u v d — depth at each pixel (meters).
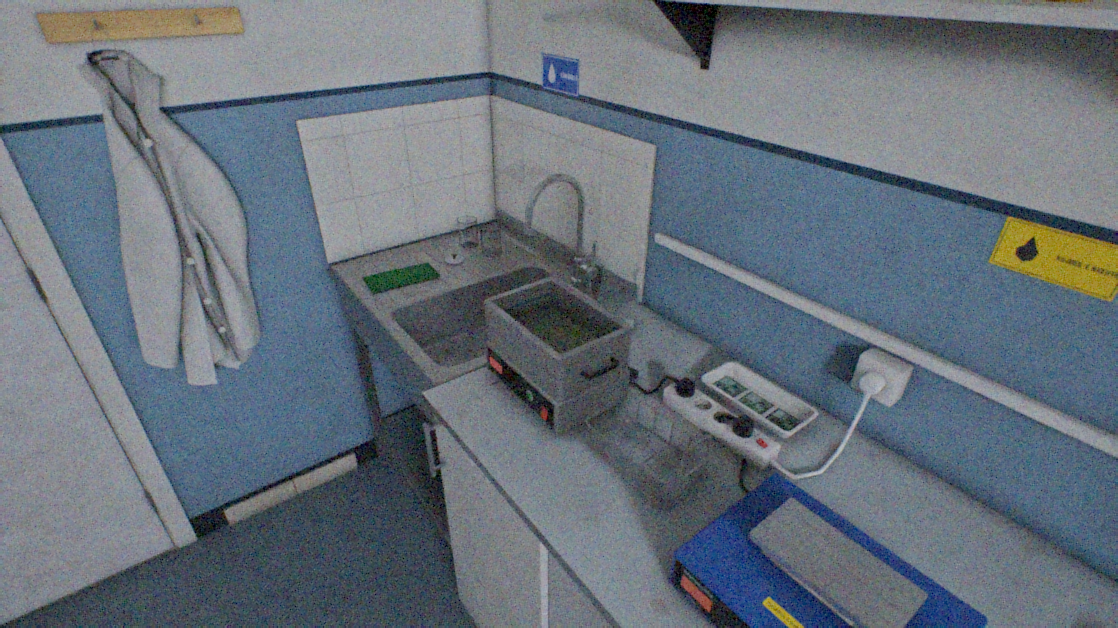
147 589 1.881
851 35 1.006
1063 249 0.860
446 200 2.069
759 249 1.300
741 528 0.916
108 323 1.602
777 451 1.143
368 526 2.094
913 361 1.079
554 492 1.089
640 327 1.583
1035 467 0.982
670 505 1.041
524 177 1.980
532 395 1.236
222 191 1.554
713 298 1.459
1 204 1.356
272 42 1.555
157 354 1.606
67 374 1.594
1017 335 0.943
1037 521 1.006
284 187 1.729
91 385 1.641
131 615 1.806
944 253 0.994
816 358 1.268
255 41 1.531
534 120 1.830
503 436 1.217
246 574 1.928
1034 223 0.878
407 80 1.815
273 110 1.625
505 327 1.244
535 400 1.233
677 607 0.895
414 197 1.989
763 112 1.188
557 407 1.166
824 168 1.120
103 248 1.522
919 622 0.786
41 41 1.291
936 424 1.097
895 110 0.987
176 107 1.489
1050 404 0.936
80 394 1.634
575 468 1.141
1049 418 0.928
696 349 1.494
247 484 2.079
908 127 0.978
